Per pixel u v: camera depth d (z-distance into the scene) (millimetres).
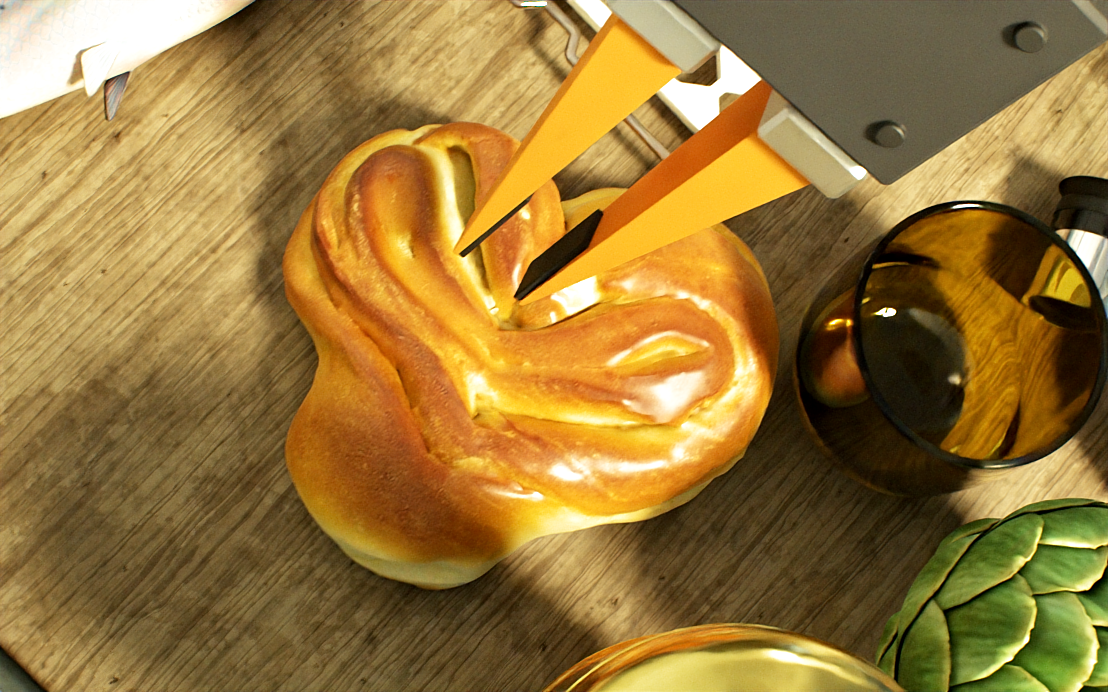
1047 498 500
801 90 305
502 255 443
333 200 459
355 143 493
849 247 508
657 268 445
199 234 481
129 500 461
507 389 439
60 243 474
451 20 506
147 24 464
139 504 462
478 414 441
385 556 444
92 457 463
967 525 418
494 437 433
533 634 469
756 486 488
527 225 446
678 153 369
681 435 446
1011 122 525
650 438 446
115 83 484
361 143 493
